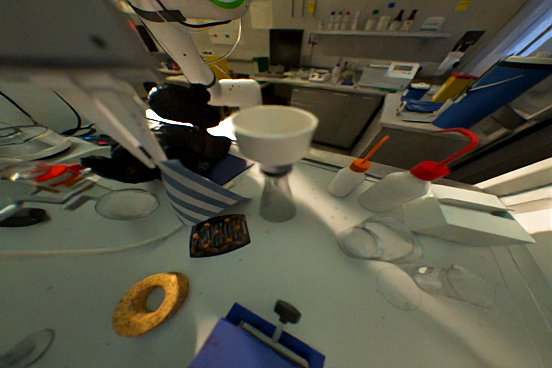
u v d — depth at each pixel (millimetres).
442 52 1303
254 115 139
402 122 766
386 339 190
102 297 212
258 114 140
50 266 238
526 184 319
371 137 951
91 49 90
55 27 81
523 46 704
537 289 234
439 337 192
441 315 208
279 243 275
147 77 120
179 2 295
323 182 398
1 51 80
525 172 304
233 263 249
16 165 319
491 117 707
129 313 184
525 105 536
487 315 210
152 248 263
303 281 233
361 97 1353
